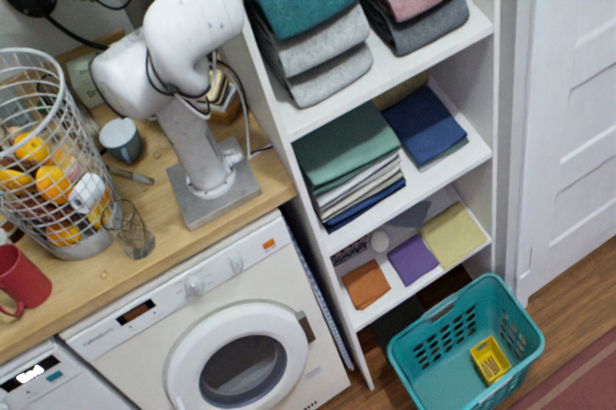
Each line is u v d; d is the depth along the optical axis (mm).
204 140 1212
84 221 1297
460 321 2073
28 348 1194
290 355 1714
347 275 1887
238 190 1305
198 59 892
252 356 1972
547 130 1636
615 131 1868
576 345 2197
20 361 1213
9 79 1403
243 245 1375
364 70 1262
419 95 1716
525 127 1546
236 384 1779
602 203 2169
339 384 2067
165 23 825
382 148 1450
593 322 2240
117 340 1329
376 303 1853
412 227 1983
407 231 1976
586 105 1691
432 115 1680
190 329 1462
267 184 1337
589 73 1584
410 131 1653
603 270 2346
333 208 1481
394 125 1655
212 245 1328
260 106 1257
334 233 1534
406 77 1295
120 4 1452
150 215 1303
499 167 1702
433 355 2093
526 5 1283
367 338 2226
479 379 2137
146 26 825
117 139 1376
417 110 1690
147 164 1371
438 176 1616
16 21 1349
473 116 1663
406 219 1963
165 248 1261
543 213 1926
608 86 1697
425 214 1967
